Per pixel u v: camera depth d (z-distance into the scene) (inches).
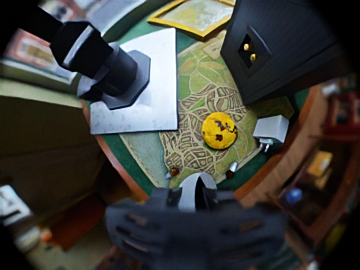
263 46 2.38
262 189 28.07
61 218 15.86
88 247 27.08
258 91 4.52
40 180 7.10
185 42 7.08
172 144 8.21
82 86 7.00
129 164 9.29
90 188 35.06
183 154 8.11
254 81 4.46
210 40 6.58
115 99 8.10
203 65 7.07
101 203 42.39
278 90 3.33
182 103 7.75
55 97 6.17
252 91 5.07
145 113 7.97
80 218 25.33
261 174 6.95
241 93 6.46
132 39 8.08
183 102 7.73
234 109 6.99
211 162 7.72
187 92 7.59
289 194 18.71
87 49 3.03
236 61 5.16
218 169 7.65
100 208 39.39
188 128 7.84
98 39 3.13
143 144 8.73
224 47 5.48
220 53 6.50
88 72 4.53
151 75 7.58
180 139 8.04
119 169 9.76
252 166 7.04
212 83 7.12
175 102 7.41
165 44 7.03
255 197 28.85
